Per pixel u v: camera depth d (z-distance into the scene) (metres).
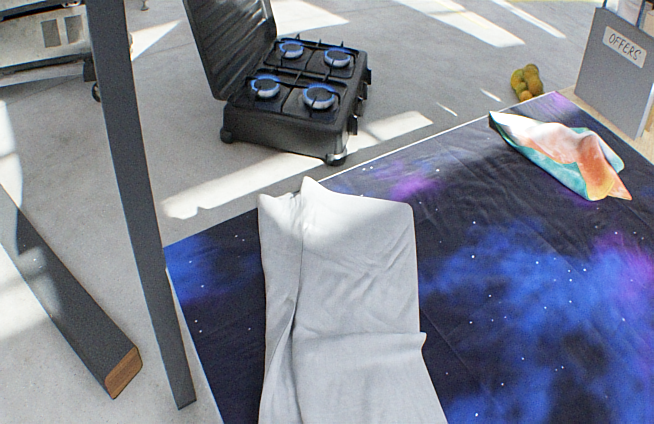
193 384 0.752
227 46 1.451
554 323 0.577
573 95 1.188
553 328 0.571
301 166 1.326
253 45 1.646
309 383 0.482
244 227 0.670
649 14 1.207
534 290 0.620
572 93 1.198
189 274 0.595
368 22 2.350
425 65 1.978
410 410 0.475
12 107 1.528
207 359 0.505
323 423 0.451
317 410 0.460
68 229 1.061
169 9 2.381
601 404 0.484
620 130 1.068
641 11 1.954
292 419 0.461
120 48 0.421
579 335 0.563
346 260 0.620
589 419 0.470
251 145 1.389
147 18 2.267
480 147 0.896
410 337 0.511
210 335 0.529
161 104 1.554
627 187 0.856
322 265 0.607
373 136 1.480
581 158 0.898
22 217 0.981
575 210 0.772
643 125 1.036
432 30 2.370
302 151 1.346
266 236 0.639
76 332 0.771
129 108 0.459
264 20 1.753
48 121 1.449
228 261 0.619
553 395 0.495
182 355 0.699
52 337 0.828
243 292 0.582
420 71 1.920
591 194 0.808
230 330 0.538
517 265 0.655
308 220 0.664
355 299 0.571
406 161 0.831
